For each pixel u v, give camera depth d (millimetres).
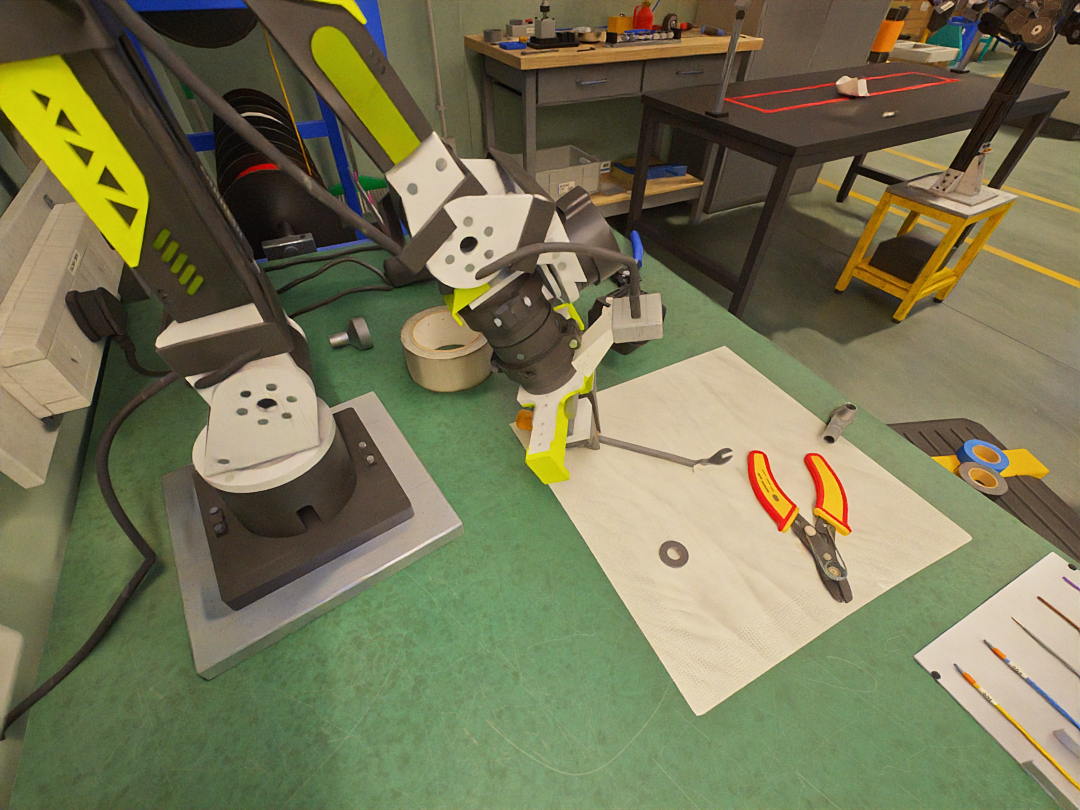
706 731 301
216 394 271
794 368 557
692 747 295
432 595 361
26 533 382
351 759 289
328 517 367
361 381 533
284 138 987
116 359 557
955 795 280
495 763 288
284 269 710
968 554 390
